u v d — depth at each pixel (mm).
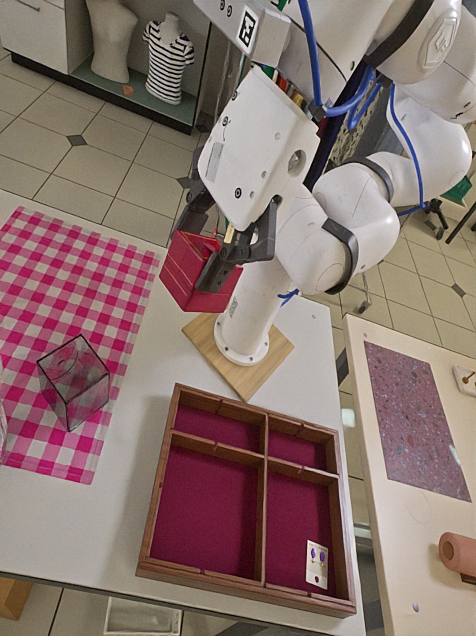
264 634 776
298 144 303
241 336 704
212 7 258
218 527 552
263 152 309
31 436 544
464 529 696
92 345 662
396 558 620
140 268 807
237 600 511
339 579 552
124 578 484
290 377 770
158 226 2240
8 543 467
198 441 586
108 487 540
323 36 273
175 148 2825
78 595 1135
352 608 513
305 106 1764
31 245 746
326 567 567
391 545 630
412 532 657
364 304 2301
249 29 230
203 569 514
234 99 337
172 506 547
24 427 548
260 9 220
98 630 1105
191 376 694
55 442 550
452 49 413
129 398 629
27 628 1060
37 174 2157
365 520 1582
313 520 605
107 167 2413
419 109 602
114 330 695
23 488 505
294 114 294
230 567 526
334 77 289
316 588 547
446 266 3159
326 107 299
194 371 702
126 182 2387
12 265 704
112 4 2635
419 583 609
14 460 519
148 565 465
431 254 3195
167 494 555
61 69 2711
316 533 594
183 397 635
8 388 572
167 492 556
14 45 2641
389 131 1763
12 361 598
